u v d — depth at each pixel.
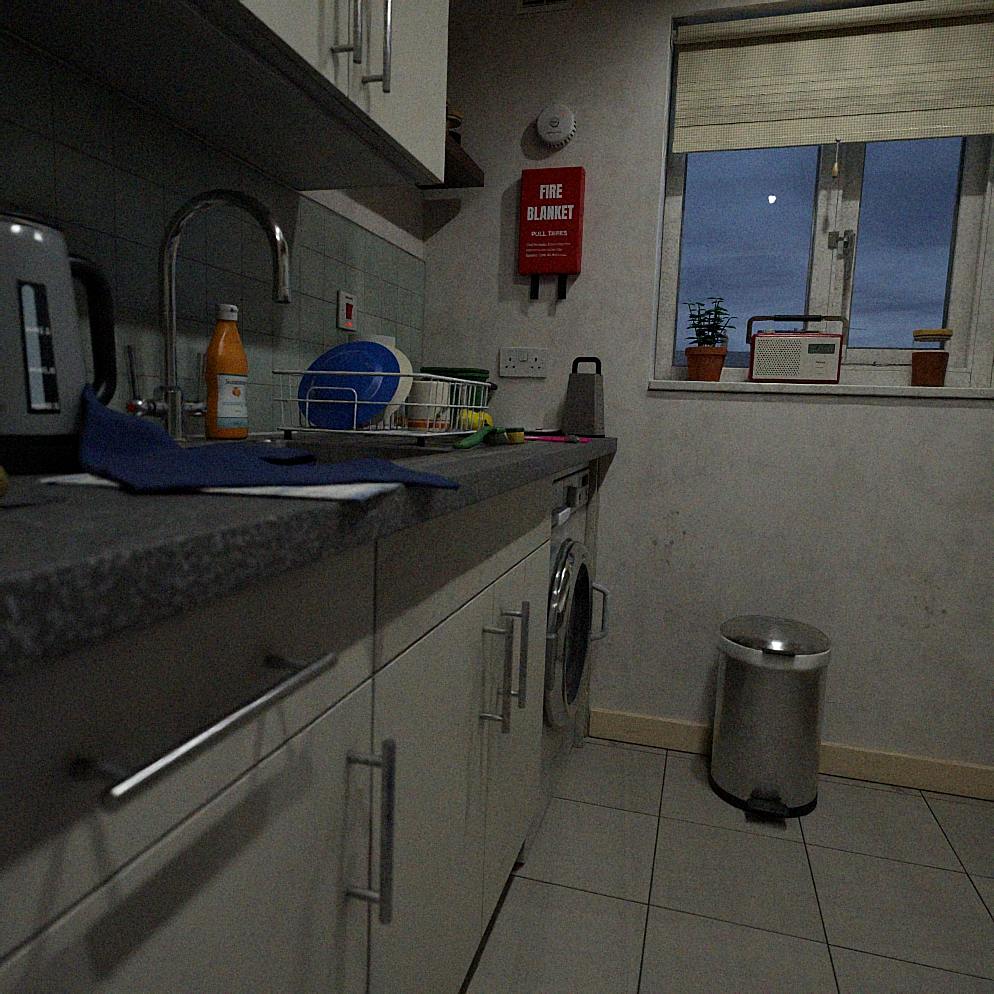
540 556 1.358
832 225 2.018
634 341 2.041
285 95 1.014
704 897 1.475
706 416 2.008
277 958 0.545
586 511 2.031
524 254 2.061
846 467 1.923
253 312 1.388
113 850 0.379
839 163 1.998
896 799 1.889
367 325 1.848
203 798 0.448
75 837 0.355
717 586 2.046
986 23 1.796
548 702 1.590
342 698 0.625
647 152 1.981
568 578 1.610
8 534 0.348
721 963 1.299
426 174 1.377
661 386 2.021
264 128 1.174
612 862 1.578
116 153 1.052
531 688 1.359
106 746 0.370
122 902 0.388
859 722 1.978
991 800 1.895
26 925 0.332
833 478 1.934
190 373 1.231
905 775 1.945
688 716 2.105
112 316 0.757
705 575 2.052
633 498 2.086
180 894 0.433
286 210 1.471
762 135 1.966
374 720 0.685
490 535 1.023
